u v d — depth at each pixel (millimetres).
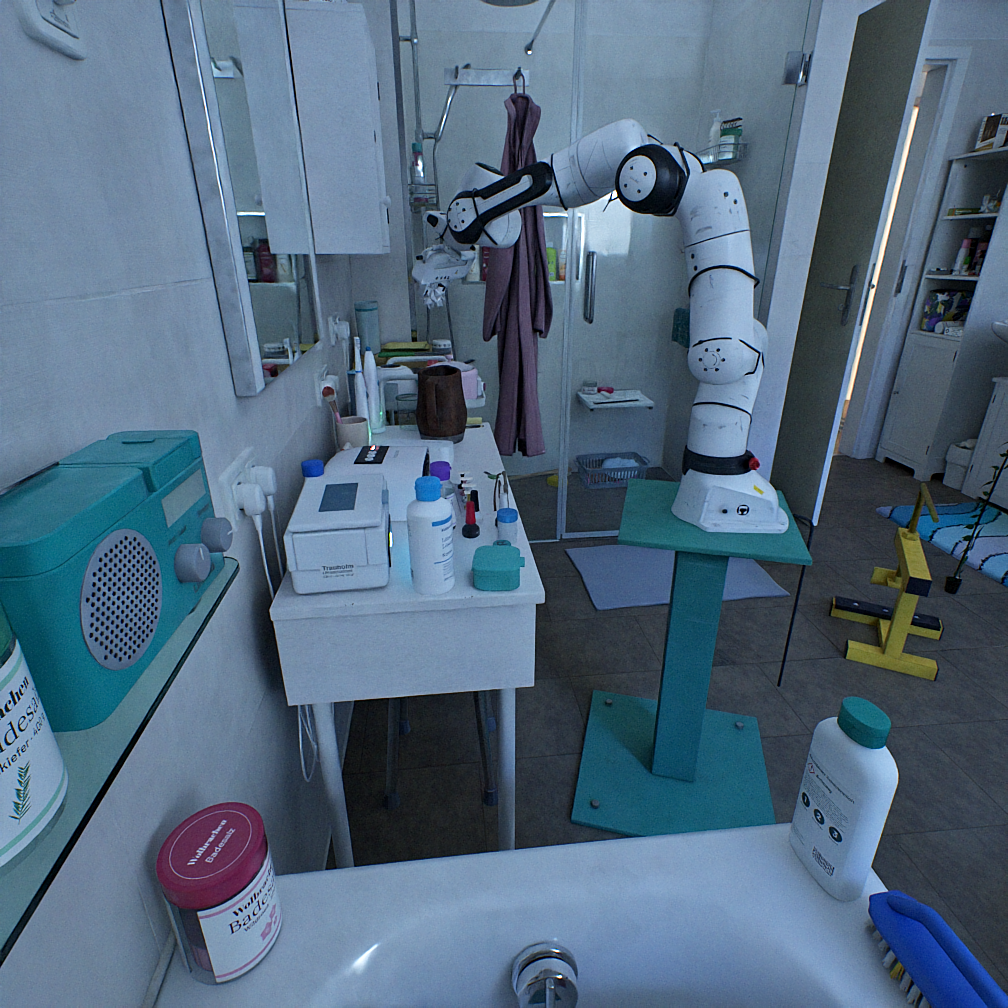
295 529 817
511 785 1050
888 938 578
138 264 608
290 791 1069
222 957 560
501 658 916
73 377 490
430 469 1017
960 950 532
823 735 629
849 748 599
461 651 903
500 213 1220
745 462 1169
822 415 2688
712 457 1158
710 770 1510
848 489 3262
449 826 1382
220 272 807
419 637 885
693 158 1091
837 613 2142
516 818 1400
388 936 618
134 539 358
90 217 528
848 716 598
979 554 2540
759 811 1403
